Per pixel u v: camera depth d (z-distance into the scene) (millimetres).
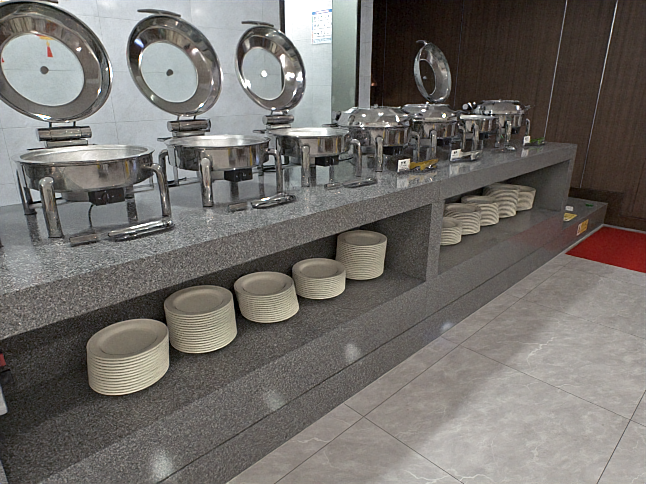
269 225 1422
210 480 1512
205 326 1575
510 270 3003
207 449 1468
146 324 1560
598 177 4451
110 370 1362
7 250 1203
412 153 2908
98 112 2695
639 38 3960
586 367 2210
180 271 1236
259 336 1742
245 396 1532
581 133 4469
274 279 1946
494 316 2702
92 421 1302
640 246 3847
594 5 4142
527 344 2408
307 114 4774
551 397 1998
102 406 1363
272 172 2283
